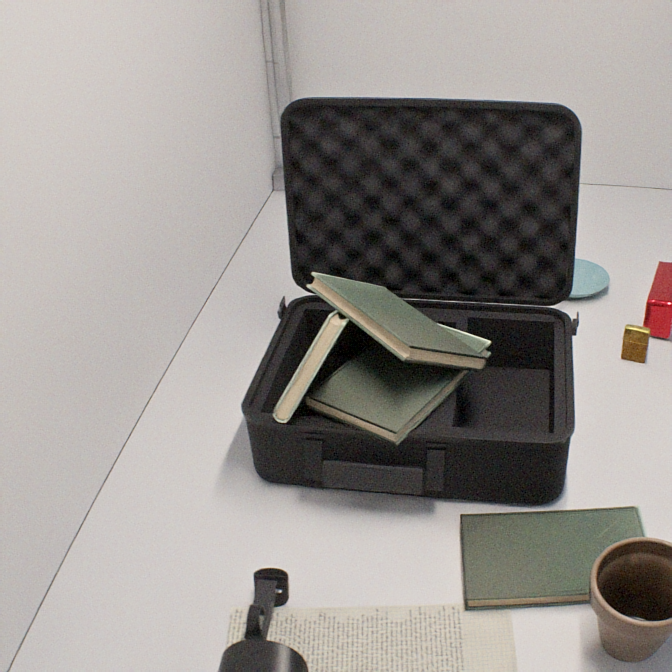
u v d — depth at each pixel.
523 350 1.149
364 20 1.604
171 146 1.208
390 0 1.572
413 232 1.121
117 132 1.027
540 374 1.152
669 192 1.680
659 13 1.488
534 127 1.024
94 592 0.887
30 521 0.855
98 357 1.018
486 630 0.827
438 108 1.040
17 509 0.829
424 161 1.079
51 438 0.904
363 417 0.933
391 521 0.968
